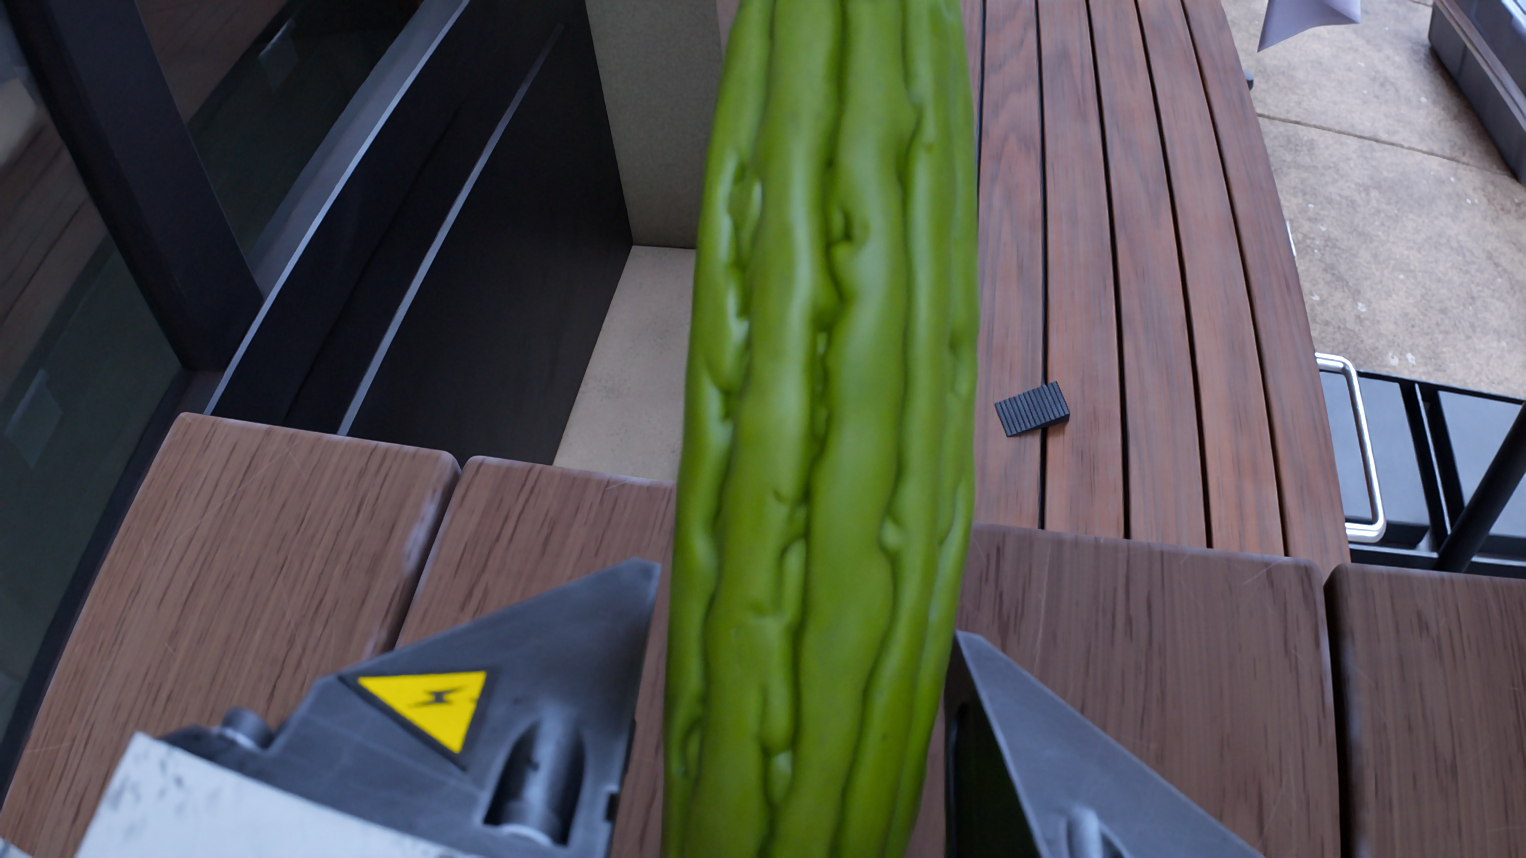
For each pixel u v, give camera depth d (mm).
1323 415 702
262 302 791
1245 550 647
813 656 108
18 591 1135
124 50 576
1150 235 839
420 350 1063
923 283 104
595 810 83
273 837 67
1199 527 663
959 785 123
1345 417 1187
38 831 225
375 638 257
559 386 1488
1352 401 722
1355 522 1101
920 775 121
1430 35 1976
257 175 1630
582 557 265
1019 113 957
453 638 103
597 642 111
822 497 104
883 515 106
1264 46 1728
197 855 63
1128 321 782
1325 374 1233
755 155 105
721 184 109
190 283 690
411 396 1053
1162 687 225
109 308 1477
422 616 259
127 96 588
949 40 105
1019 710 119
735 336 108
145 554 282
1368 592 229
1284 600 232
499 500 279
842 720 109
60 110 558
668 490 275
